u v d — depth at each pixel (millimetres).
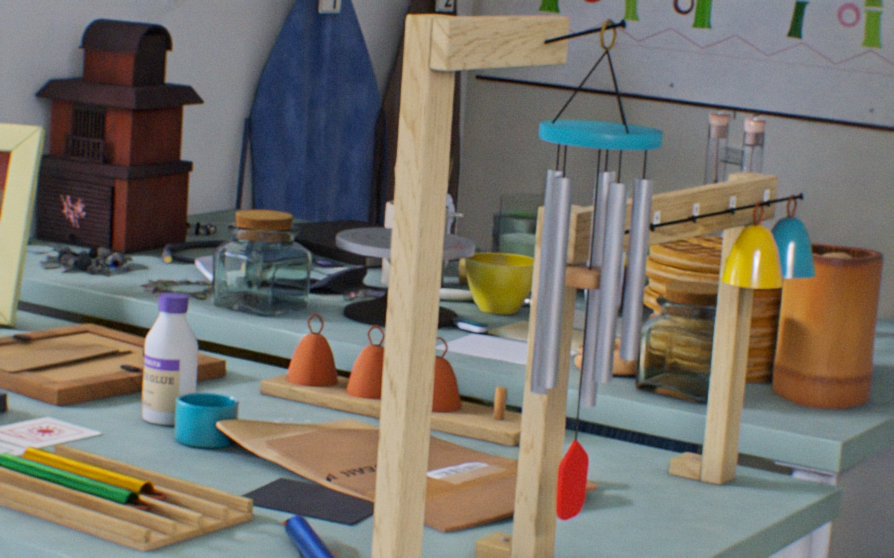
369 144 3864
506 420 2390
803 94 3858
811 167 3874
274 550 1912
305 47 3664
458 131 4139
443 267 2997
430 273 1672
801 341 2431
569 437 2397
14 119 3151
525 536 1897
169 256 3044
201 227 3360
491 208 4247
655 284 2568
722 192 2085
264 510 2033
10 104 3139
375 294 2912
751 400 2441
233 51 3583
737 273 2068
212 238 3292
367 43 3922
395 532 1689
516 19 1695
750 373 2535
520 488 1894
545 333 1719
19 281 2766
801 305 2429
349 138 3829
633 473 2261
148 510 1968
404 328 1663
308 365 2487
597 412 2424
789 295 2456
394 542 1691
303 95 3672
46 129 3215
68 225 3134
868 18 3773
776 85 3885
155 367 2309
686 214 2021
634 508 2128
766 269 2063
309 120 3716
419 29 1625
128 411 2372
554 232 1704
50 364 2474
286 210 3698
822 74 3834
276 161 3657
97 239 3109
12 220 2772
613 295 1701
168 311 2308
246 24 3602
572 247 1839
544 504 1897
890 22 3752
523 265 2892
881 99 3778
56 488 1986
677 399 2421
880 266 2441
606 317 1704
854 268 2401
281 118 3657
